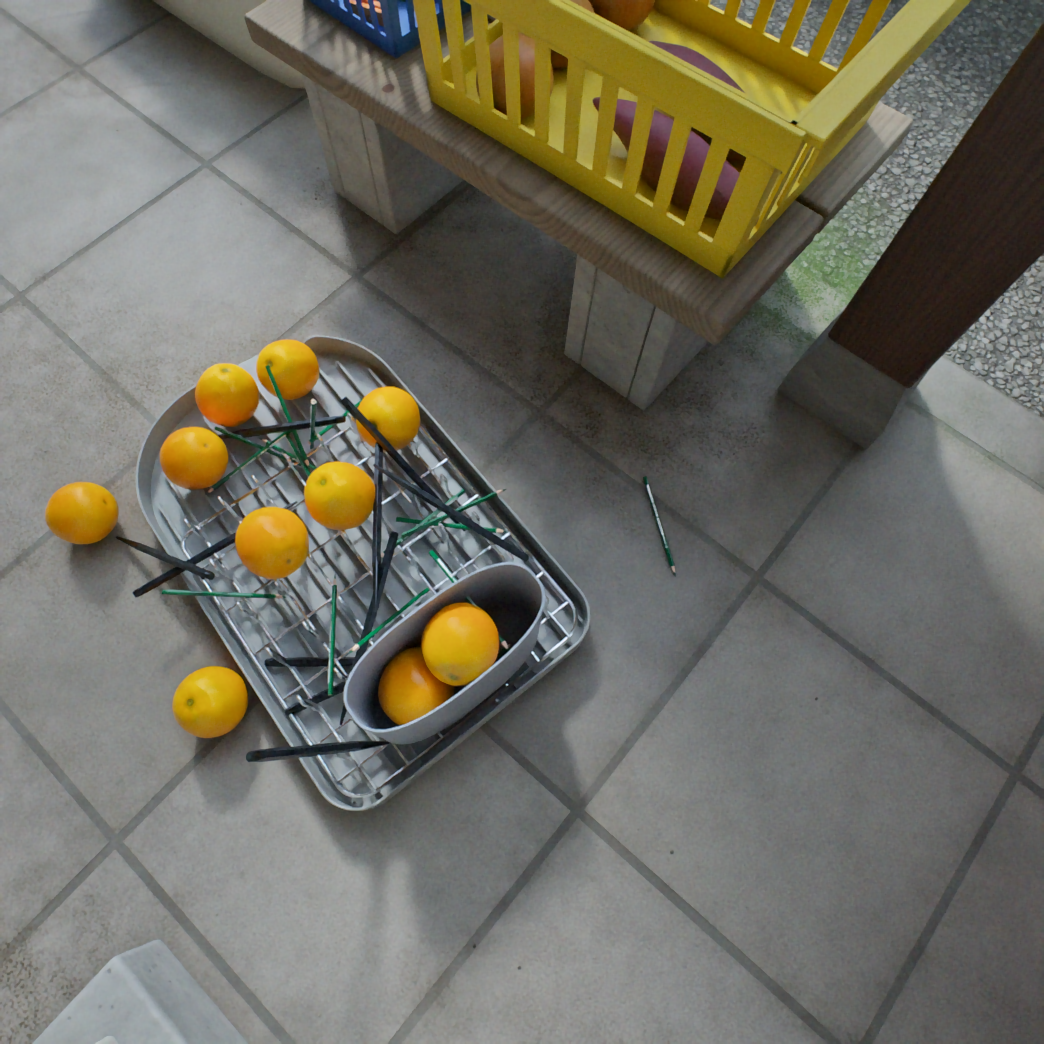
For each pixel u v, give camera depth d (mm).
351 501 637
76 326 844
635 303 674
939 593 728
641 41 481
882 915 614
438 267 884
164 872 620
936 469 783
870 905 617
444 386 817
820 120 453
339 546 728
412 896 616
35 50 1037
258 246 894
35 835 630
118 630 704
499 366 828
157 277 874
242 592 692
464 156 657
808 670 696
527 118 671
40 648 696
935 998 590
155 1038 508
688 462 783
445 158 676
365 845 631
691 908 615
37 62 1026
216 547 690
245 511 738
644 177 625
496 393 813
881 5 603
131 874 619
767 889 621
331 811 642
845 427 787
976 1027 583
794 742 669
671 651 702
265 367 725
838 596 726
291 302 861
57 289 866
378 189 847
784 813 645
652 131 595
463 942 603
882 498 769
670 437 794
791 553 743
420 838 634
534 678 649
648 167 611
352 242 898
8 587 719
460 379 821
